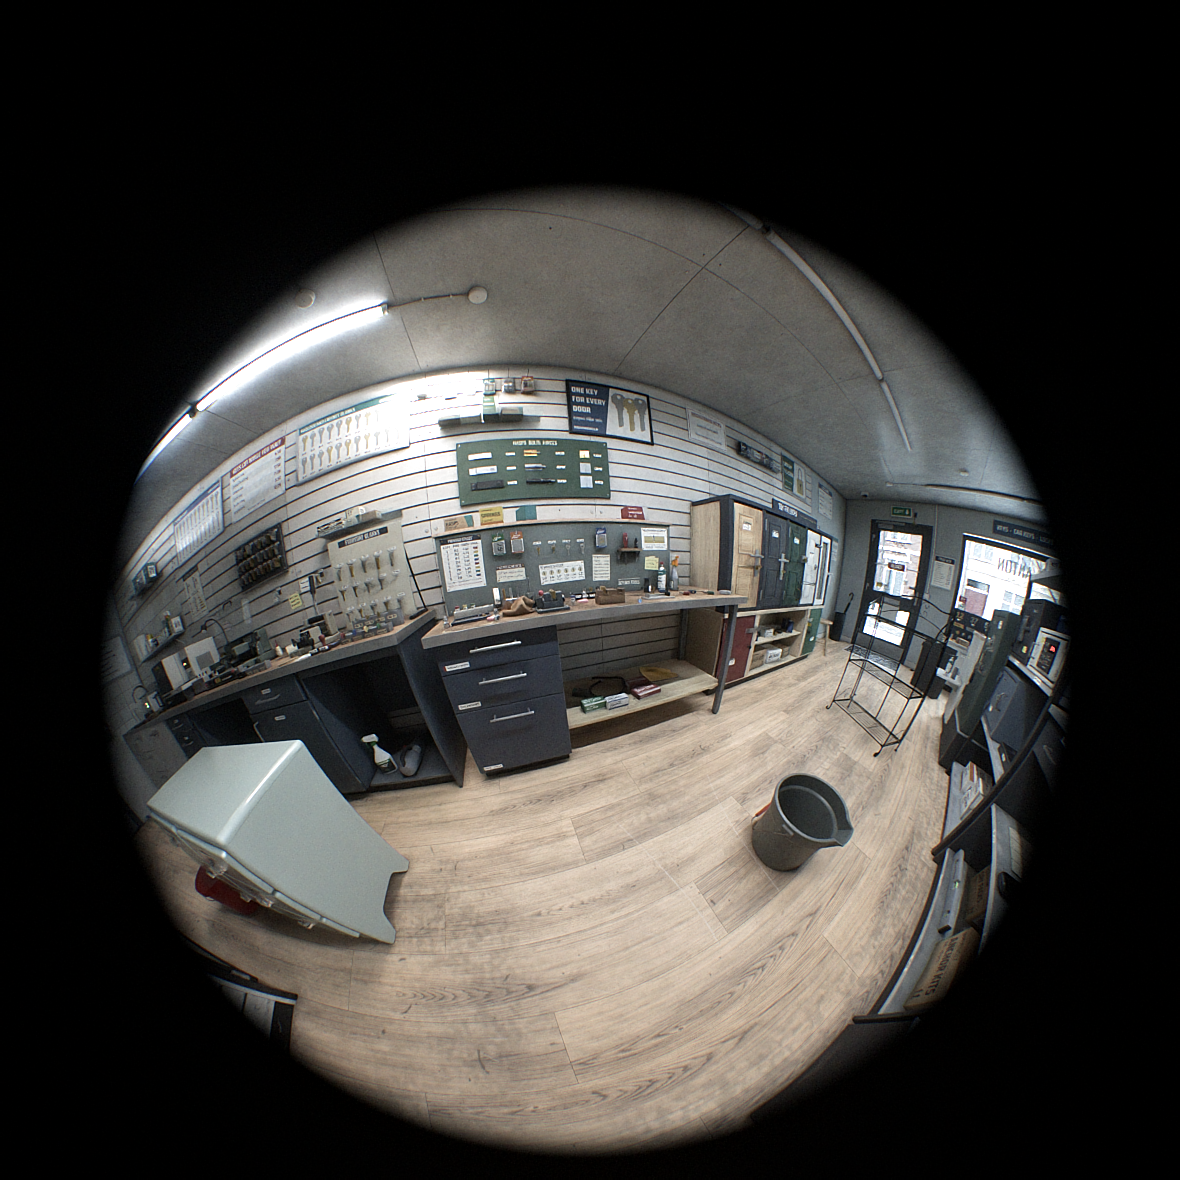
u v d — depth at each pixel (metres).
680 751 1.320
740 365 0.630
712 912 0.538
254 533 0.560
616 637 1.728
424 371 0.605
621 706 1.366
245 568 0.592
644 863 0.764
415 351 0.442
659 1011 0.273
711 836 0.819
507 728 1.081
